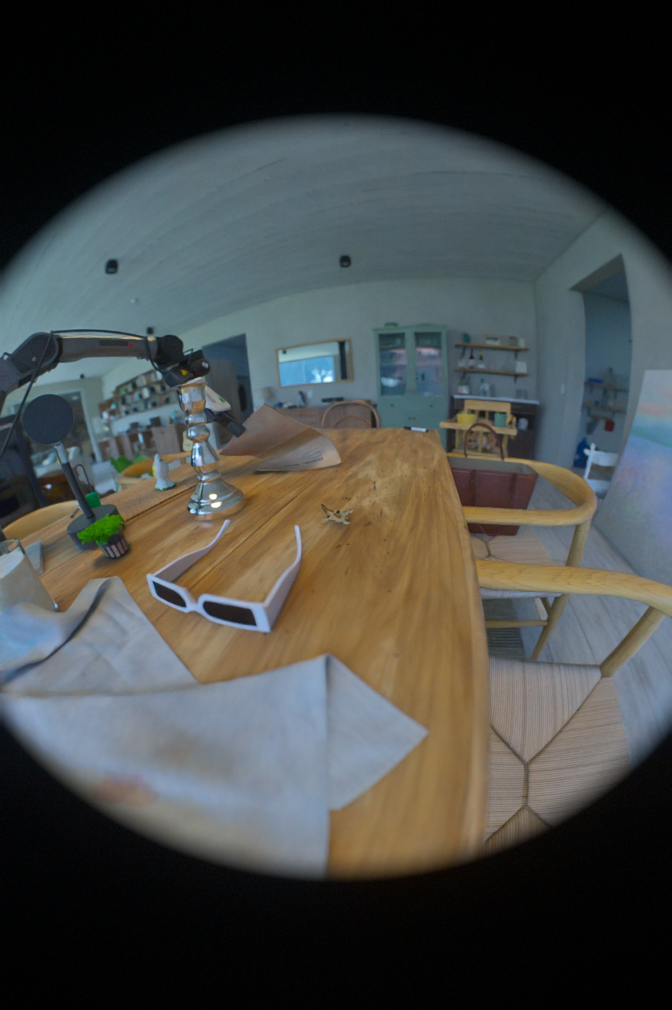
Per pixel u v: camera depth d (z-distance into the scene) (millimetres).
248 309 3509
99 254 1014
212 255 1721
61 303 1407
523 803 130
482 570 312
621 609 744
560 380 2155
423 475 521
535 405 2620
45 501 1038
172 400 4849
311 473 577
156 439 4932
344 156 633
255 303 3364
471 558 258
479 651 151
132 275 1583
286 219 1346
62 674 106
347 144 521
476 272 2258
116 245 1012
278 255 1985
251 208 1115
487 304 2533
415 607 200
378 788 72
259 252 1859
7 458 769
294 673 137
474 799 57
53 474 1224
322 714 116
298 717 114
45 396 207
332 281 2836
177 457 1381
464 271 2291
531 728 242
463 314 2716
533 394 2888
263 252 1873
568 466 2368
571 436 2220
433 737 97
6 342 1366
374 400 3691
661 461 825
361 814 58
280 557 281
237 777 73
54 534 338
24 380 211
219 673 143
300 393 3879
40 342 187
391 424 3424
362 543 300
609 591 229
